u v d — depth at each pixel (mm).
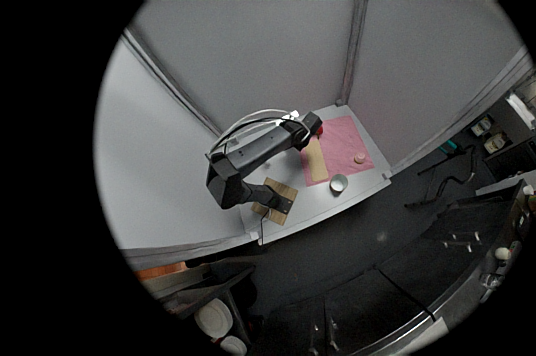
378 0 360
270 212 553
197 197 379
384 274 723
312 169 727
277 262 1051
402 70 436
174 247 188
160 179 256
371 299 531
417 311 318
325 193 675
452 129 319
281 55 518
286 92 698
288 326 483
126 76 184
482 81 214
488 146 1384
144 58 235
